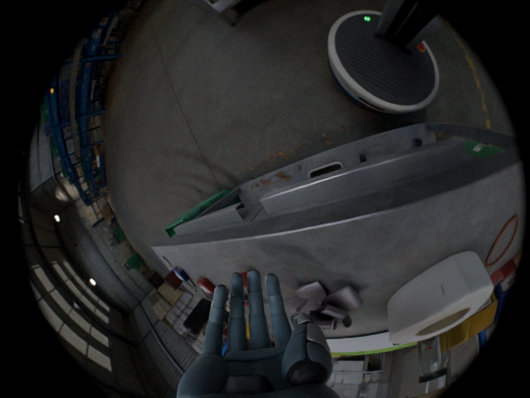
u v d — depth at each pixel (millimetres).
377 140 492
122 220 5289
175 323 3194
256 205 334
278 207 238
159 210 2016
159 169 1478
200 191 1348
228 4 266
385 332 165
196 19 439
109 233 7646
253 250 161
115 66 835
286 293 188
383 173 152
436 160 107
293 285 170
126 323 5244
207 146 1060
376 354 1688
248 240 155
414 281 94
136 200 2436
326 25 364
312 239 123
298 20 387
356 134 668
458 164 83
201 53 647
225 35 536
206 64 697
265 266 169
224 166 1096
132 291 7936
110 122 1637
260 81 690
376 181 161
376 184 162
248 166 1020
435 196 64
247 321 397
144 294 8858
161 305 4608
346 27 235
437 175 76
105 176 3598
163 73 805
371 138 500
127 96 1102
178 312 3784
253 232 159
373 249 104
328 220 114
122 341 2883
